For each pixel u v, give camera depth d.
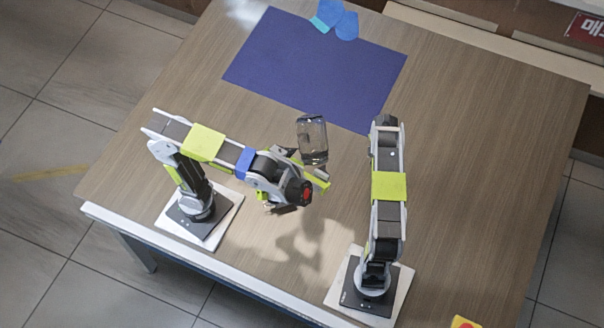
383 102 1.886
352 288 1.580
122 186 1.755
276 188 1.262
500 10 2.116
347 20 2.036
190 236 1.667
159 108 1.881
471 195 1.736
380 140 1.321
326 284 1.615
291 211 1.715
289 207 1.721
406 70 1.945
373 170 1.271
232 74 1.940
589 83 2.109
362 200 1.730
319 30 2.023
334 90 1.909
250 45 1.994
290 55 1.974
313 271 1.632
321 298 1.597
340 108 1.877
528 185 1.750
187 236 1.667
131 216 1.711
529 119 1.855
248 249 1.662
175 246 1.671
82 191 1.748
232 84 1.923
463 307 1.585
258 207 1.721
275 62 1.961
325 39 2.005
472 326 1.484
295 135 1.834
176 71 1.948
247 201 1.730
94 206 1.729
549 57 2.162
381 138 1.323
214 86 1.920
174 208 1.691
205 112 1.874
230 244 1.669
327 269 1.634
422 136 1.829
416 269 1.633
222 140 1.293
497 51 2.177
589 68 2.138
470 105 1.881
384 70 1.944
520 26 2.140
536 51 2.175
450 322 1.567
